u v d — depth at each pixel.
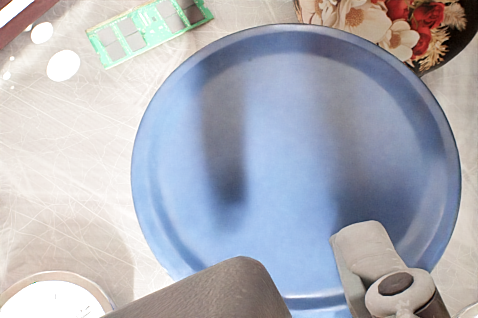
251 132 0.199
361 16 0.252
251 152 0.196
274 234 0.185
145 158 0.193
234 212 0.189
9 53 0.326
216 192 0.191
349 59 0.209
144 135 0.196
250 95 0.205
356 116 0.201
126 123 0.307
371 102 0.203
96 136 0.305
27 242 0.284
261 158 0.196
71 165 0.299
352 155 0.195
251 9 0.333
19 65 0.323
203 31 0.328
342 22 0.259
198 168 0.195
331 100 0.203
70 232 0.285
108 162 0.299
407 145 0.196
